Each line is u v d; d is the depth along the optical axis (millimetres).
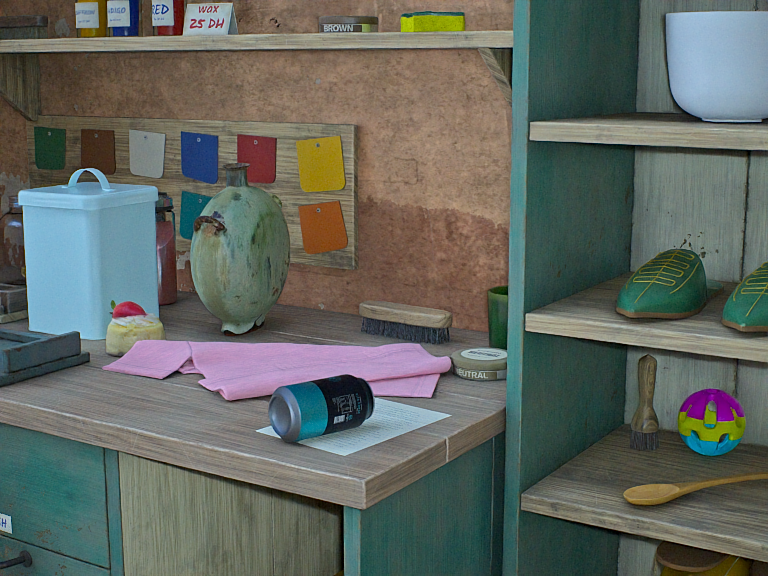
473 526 1346
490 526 1384
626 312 1265
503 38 1415
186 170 1964
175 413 1320
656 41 1510
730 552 1231
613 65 1462
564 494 1352
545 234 1341
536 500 1346
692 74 1243
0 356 1515
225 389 1361
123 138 2033
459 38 1447
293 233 1869
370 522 1155
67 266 1663
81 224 1637
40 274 1692
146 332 1568
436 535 1273
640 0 1512
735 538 1226
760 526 1255
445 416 1309
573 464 1453
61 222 1655
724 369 1531
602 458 1475
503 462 1395
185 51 1922
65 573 1387
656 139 1204
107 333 1583
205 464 1215
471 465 1326
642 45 1521
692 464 1451
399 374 1442
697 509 1305
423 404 1356
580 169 1407
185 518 1413
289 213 1867
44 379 1459
